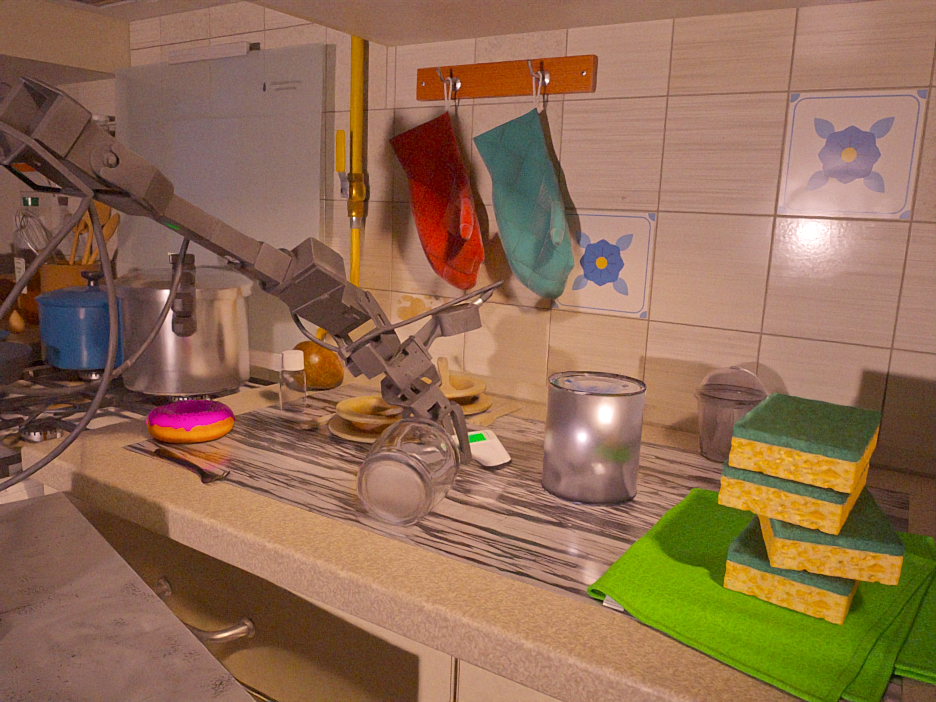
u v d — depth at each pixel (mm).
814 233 900
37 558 638
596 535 677
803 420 559
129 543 797
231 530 667
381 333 754
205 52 1349
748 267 948
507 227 1068
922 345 856
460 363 1213
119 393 1309
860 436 522
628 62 990
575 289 1083
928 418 864
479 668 560
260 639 699
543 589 579
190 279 1110
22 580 600
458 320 792
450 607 548
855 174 866
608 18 964
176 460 818
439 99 1141
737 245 952
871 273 873
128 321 1155
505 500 752
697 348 1000
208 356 1168
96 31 1479
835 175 878
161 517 721
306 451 877
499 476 819
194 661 505
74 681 477
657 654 497
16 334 1537
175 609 769
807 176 894
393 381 791
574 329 1094
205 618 742
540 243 1055
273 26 1319
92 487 783
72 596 580
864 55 842
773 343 946
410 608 562
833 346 908
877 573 504
